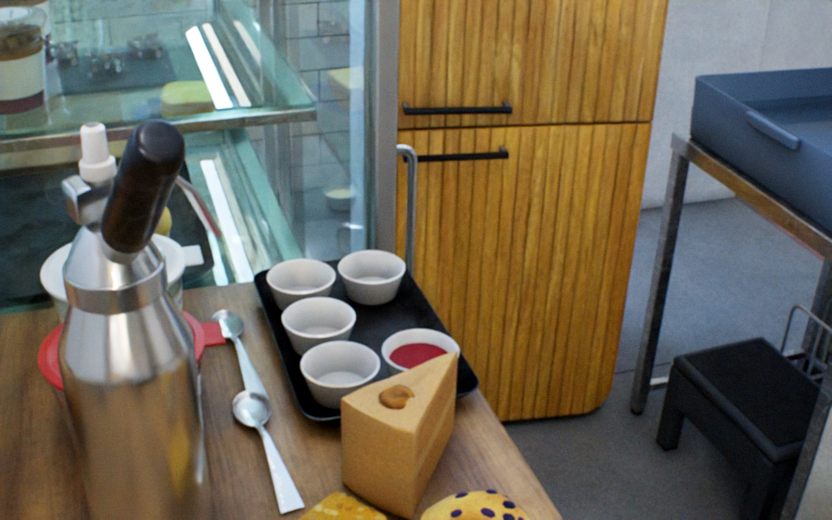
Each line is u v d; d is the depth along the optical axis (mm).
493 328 2031
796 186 1583
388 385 639
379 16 837
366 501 649
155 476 549
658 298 2066
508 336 2047
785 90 1913
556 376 2122
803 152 1549
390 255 892
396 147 905
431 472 667
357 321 846
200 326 701
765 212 1652
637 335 2528
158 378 522
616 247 1982
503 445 704
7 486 649
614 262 2000
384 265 897
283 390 758
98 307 501
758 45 3049
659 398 2283
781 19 3048
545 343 2073
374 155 905
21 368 773
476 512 536
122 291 499
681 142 1879
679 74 3006
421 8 1672
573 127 1832
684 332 2544
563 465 2065
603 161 1882
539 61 1757
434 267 1935
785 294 2732
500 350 2064
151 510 559
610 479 2026
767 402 1871
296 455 690
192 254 798
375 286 848
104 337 508
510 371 2095
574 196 1907
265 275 890
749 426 1809
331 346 761
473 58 1733
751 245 3001
